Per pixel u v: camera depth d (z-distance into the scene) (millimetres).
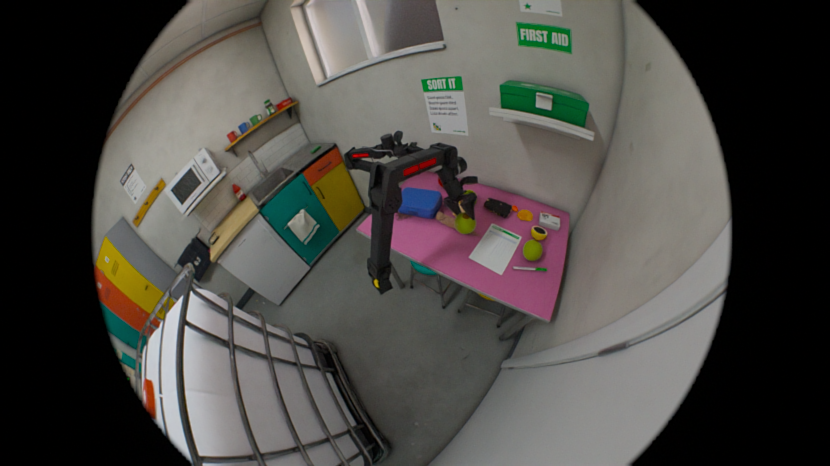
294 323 1422
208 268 1192
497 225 796
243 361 421
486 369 966
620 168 325
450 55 561
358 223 2107
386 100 927
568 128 372
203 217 1068
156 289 470
